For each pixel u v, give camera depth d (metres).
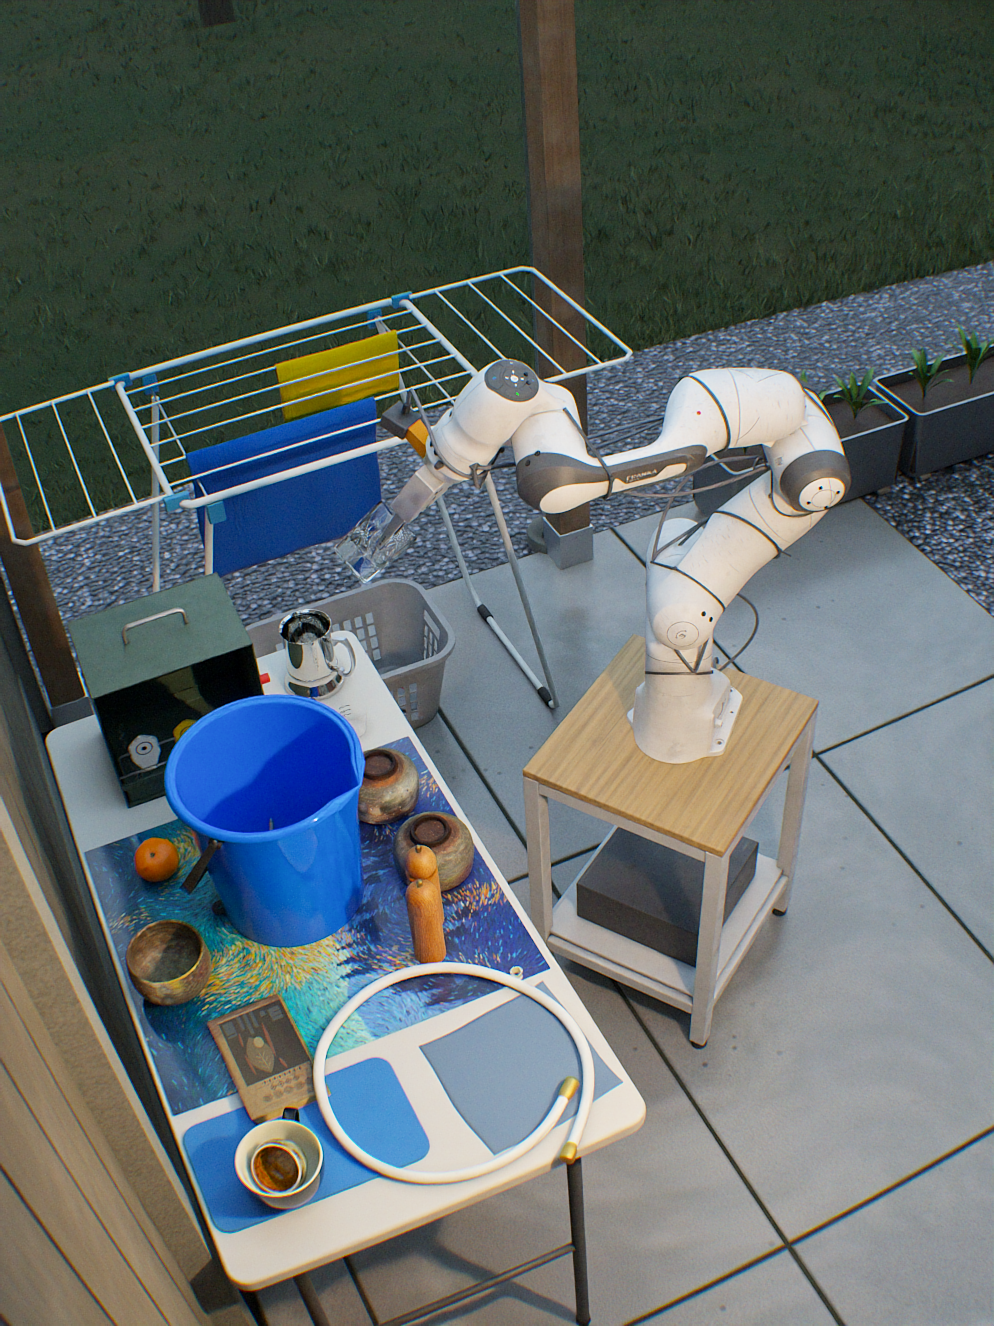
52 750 2.300
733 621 3.545
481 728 3.313
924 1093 2.483
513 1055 1.809
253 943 1.972
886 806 3.039
